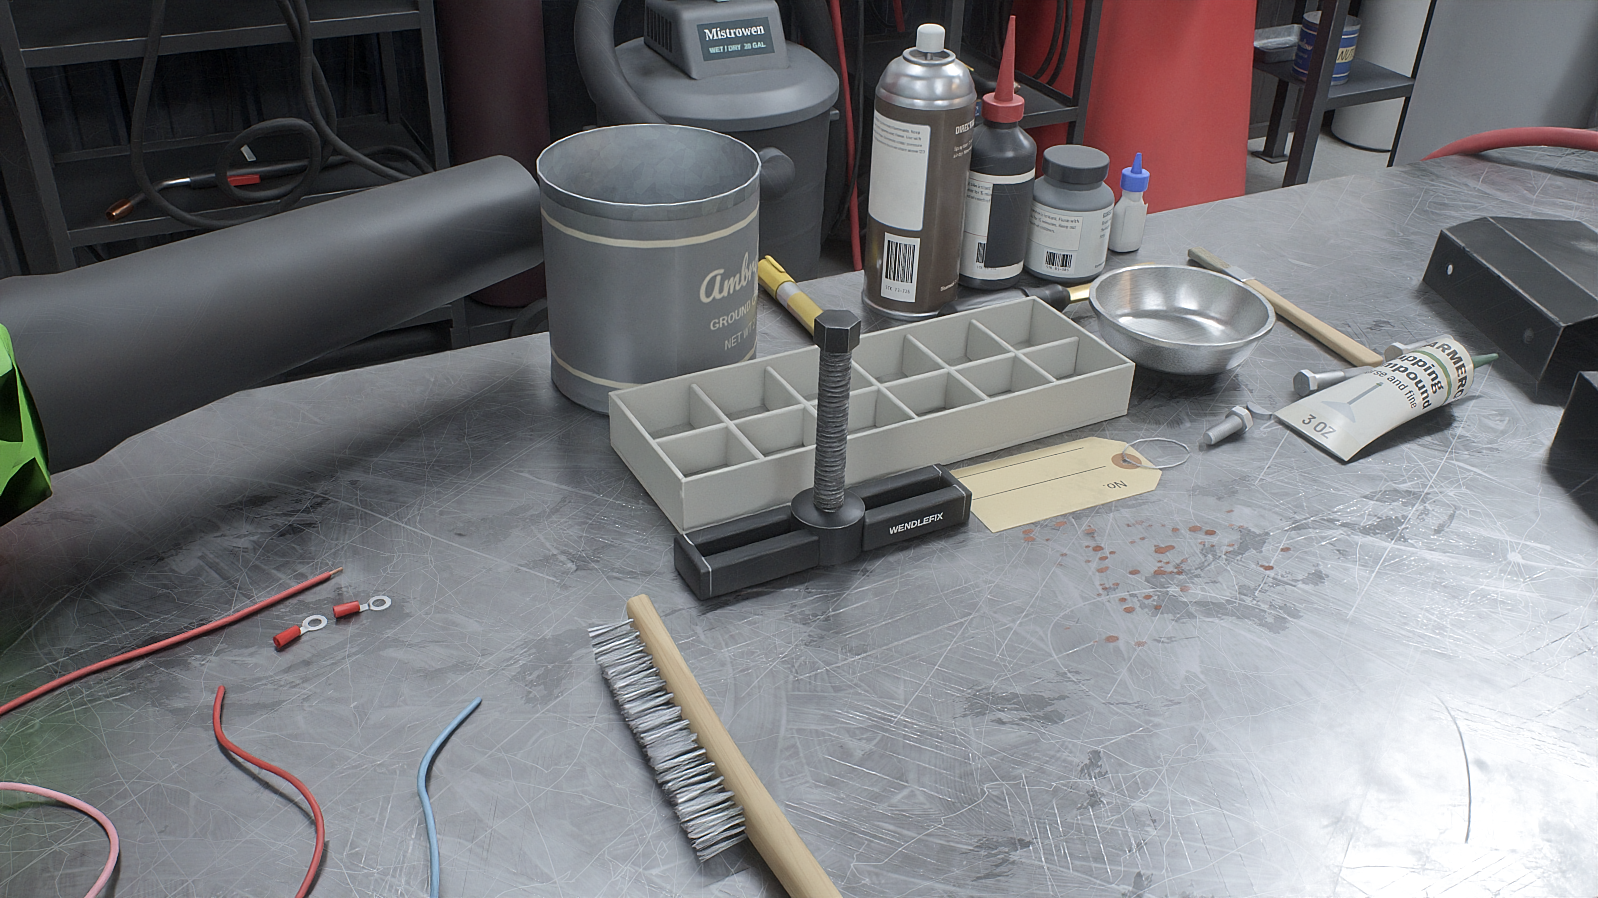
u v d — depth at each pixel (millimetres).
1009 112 935
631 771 593
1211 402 871
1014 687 645
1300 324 956
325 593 686
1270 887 552
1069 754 610
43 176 2128
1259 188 3620
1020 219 968
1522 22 1478
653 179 883
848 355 670
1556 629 693
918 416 837
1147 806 586
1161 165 3063
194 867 543
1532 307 913
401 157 2529
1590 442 844
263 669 639
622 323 798
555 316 827
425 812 546
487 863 549
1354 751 617
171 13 2265
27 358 655
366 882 540
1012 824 575
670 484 732
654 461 746
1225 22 2977
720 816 546
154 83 2587
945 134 884
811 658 657
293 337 754
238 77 2643
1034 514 761
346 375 865
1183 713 634
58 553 707
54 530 723
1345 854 567
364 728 610
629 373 815
